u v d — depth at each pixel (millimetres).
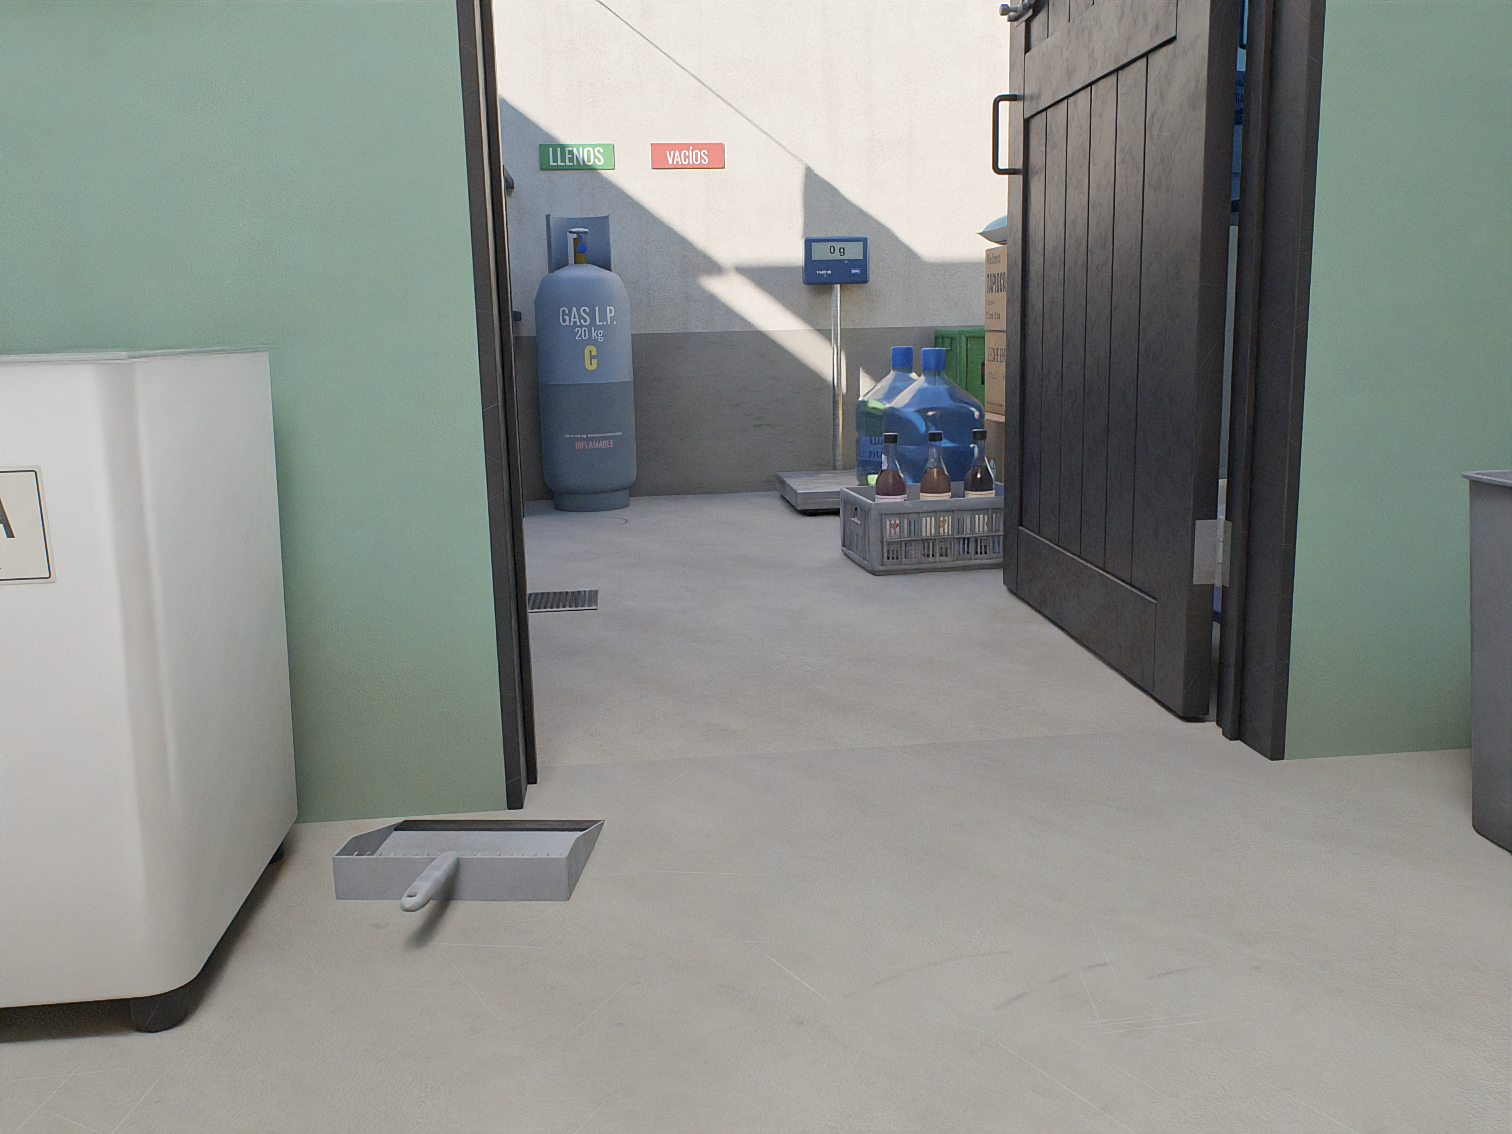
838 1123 933
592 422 3955
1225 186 1678
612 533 3604
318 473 1457
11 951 1032
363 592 1488
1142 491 1948
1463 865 1338
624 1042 1046
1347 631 1641
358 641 1497
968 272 4354
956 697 1972
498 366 1482
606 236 4048
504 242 1515
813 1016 1078
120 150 1372
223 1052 1045
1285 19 1544
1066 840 1426
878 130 4235
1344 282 1556
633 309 4248
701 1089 979
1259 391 1645
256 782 1271
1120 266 2004
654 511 4009
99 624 987
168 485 1037
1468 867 1333
